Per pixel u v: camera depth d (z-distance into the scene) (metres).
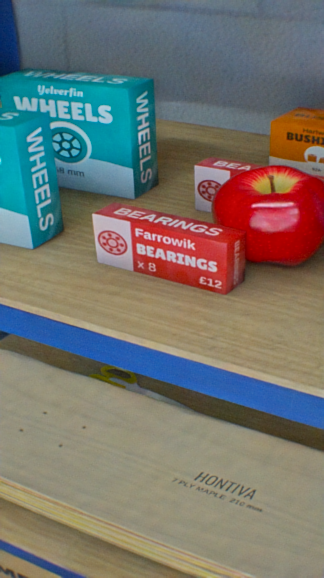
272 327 0.499
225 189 0.536
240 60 0.799
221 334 0.493
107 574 0.776
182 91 0.859
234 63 0.805
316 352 0.473
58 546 0.812
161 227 0.530
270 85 0.800
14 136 0.539
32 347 1.155
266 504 0.788
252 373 0.461
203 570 0.740
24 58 0.940
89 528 0.800
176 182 0.714
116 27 0.847
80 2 0.849
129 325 0.505
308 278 0.553
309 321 0.504
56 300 0.535
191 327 0.501
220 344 0.483
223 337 0.490
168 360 0.492
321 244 0.540
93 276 0.563
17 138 0.541
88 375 1.083
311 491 0.801
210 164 0.632
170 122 0.874
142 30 0.834
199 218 0.645
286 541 0.739
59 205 0.613
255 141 0.810
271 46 0.771
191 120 0.878
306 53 0.757
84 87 0.630
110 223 0.550
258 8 0.751
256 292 0.538
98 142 0.660
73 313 0.519
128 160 0.658
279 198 0.513
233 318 0.509
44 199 0.593
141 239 0.543
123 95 0.618
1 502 0.873
